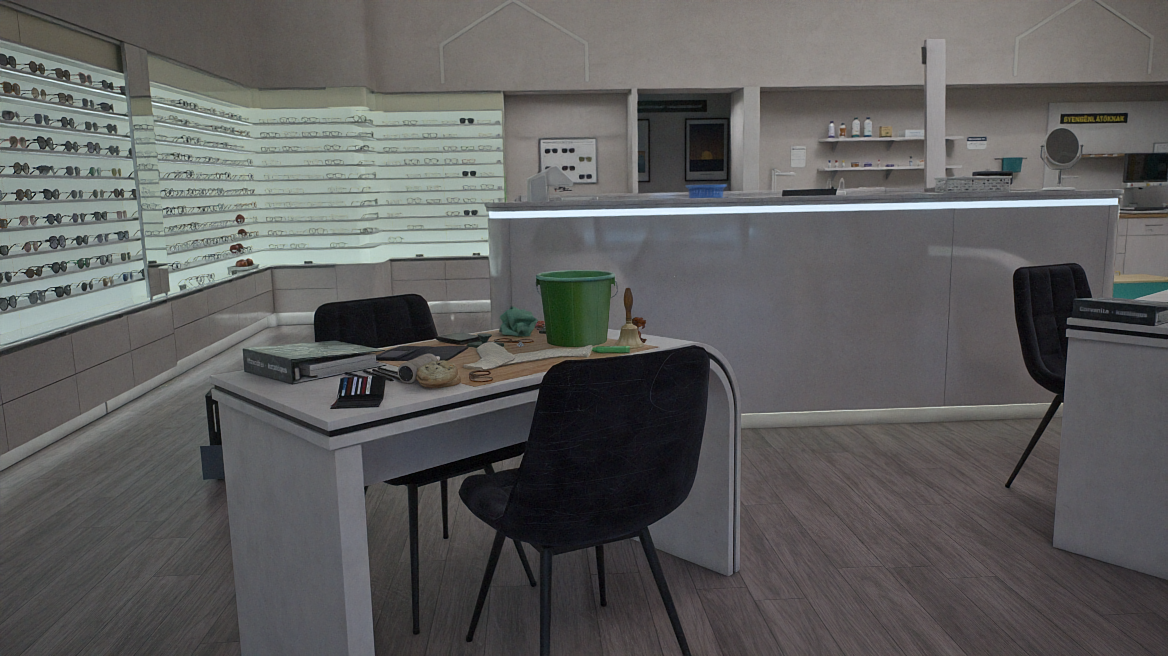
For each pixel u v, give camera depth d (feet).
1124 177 27.312
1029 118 27.999
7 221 12.658
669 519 9.020
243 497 6.662
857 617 7.685
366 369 6.850
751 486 11.040
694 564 8.817
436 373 6.127
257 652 6.875
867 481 11.137
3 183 13.418
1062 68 26.582
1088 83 26.864
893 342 13.333
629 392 5.683
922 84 26.415
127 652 7.344
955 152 28.043
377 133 26.371
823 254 13.040
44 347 13.068
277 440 6.038
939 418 13.791
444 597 8.215
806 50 26.046
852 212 12.959
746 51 25.949
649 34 25.704
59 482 11.728
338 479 5.443
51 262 14.697
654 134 31.586
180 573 8.848
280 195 24.980
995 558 8.816
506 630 7.582
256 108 24.131
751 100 26.101
